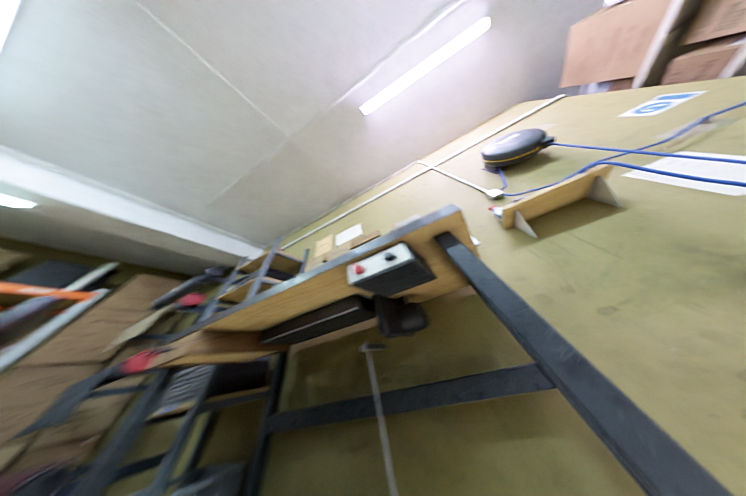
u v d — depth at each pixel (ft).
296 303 1.738
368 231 4.801
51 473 2.082
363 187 7.084
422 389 1.677
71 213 4.740
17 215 5.524
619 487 1.107
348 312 1.735
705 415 1.125
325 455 1.948
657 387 1.267
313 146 5.539
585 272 1.909
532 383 1.368
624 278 1.729
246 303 1.648
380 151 6.059
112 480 2.445
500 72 4.928
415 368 2.085
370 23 3.812
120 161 4.920
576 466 1.218
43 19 3.099
